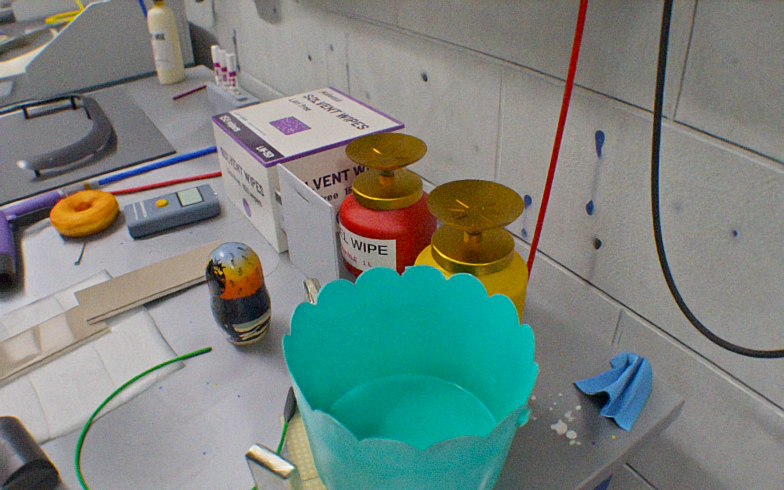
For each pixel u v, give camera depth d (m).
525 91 0.653
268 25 1.214
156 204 0.806
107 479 0.459
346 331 0.513
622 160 0.568
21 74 1.603
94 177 0.957
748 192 0.459
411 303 0.518
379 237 0.643
